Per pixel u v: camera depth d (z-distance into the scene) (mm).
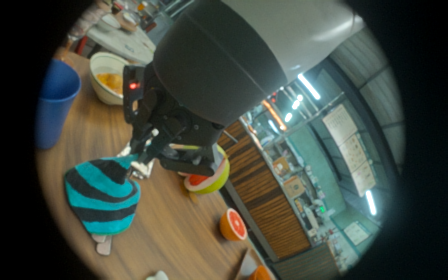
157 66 53
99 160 139
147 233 170
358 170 1434
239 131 1911
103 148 189
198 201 344
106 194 114
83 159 142
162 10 2401
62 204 81
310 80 3511
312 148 3614
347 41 1311
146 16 2460
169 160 116
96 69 202
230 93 55
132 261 114
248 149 1859
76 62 178
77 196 92
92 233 91
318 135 5224
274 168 1707
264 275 259
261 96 62
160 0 2113
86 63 210
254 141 1807
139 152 139
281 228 1558
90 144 166
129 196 148
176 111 90
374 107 1528
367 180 1332
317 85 3337
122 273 89
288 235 1501
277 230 1575
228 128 1974
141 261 124
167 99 88
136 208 176
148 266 126
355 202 2762
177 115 87
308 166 3498
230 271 237
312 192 3470
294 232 1476
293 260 1380
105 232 106
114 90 238
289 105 7129
